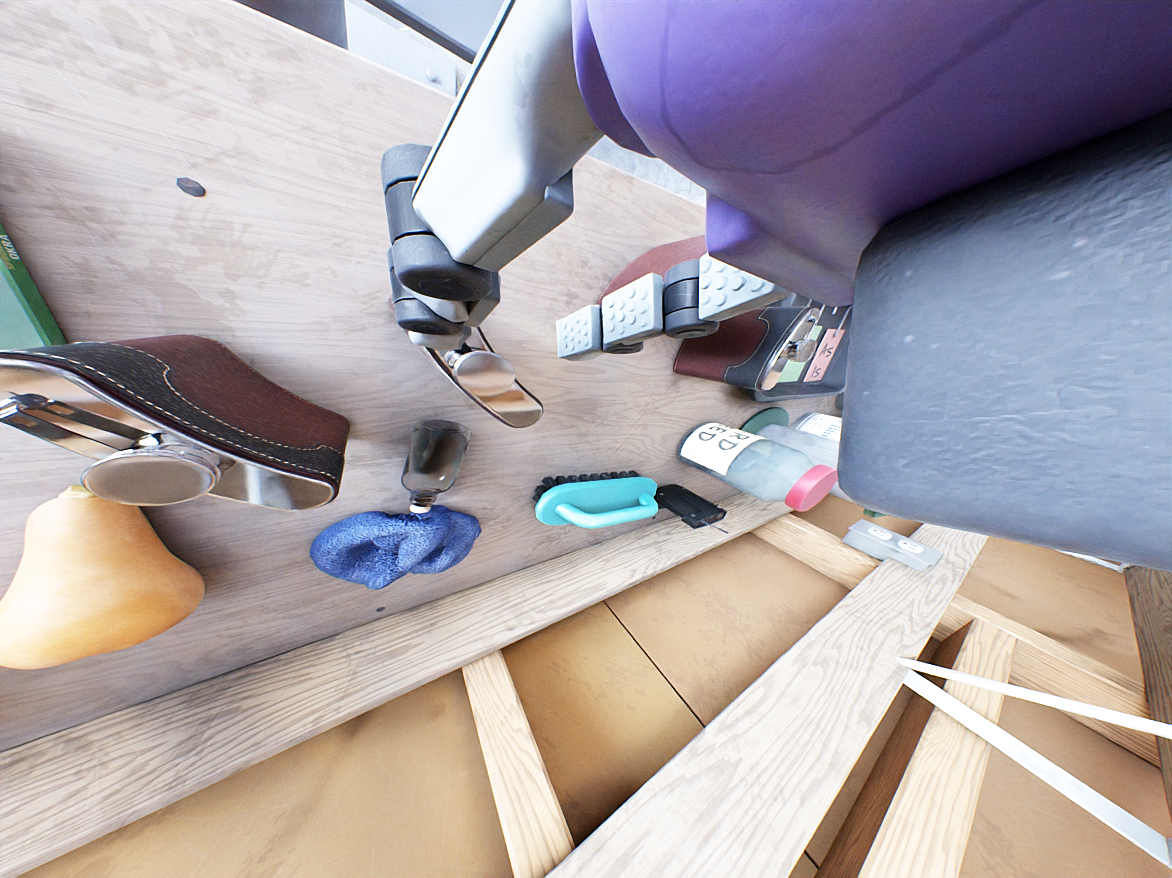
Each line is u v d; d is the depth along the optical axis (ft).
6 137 0.372
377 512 0.835
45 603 0.484
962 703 1.013
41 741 0.709
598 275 0.836
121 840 0.764
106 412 0.295
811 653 1.071
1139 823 0.757
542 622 1.098
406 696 1.101
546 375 0.911
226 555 0.722
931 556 1.551
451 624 1.061
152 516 0.619
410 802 0.862
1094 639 1.572
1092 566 2.164
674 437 1.411
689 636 1.411
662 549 1.523
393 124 0.520
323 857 0.764
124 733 0.733
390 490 0.846
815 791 0.737
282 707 0.804
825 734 0.848
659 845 0.640
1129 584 1.603
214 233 0.484
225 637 0.821
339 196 0.530
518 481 1.066
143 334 0.498
